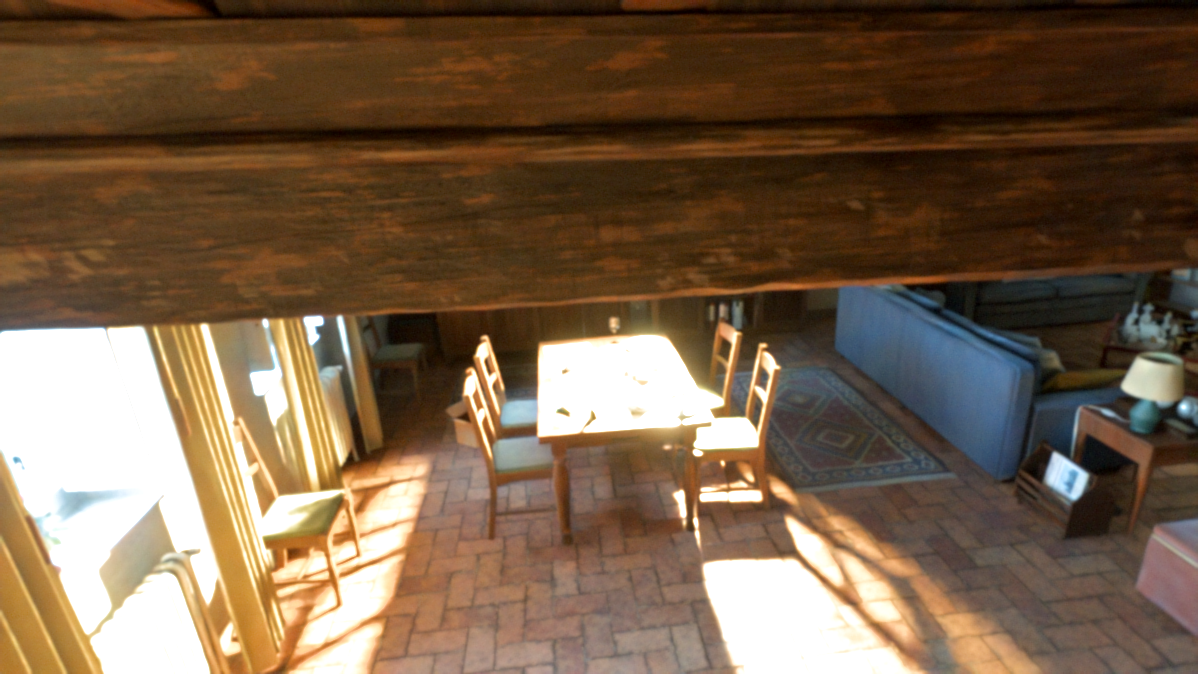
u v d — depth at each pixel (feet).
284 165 2.039
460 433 15.544
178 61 1.836
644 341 14.361
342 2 1.791
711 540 11.674
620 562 11.244
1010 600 9.914
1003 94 2.168
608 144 2.096
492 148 2.065
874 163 2.270
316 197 2.129
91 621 7.203
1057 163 2.338
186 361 7.878
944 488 12.798
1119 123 2.230
